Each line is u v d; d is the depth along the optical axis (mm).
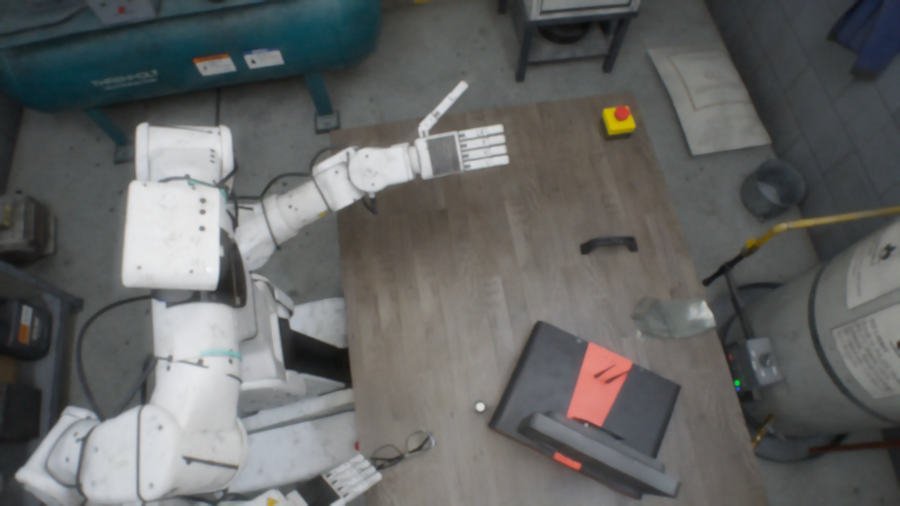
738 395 1716
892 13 1440
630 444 1053
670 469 1106
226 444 645
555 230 1317
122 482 571
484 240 1310
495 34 2534
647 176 1370
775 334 1515
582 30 2389
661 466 801
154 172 725
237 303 700
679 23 2556
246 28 1809
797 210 2165
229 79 1993
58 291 1924
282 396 1044
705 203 2182
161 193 581
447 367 1197
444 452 1129
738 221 2149
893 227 1138
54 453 671
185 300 641
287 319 1137
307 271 2097
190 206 592
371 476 1033
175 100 2424
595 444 795
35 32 1664
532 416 822
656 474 777
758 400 1656
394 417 1158
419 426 1150
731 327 1843
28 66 1777
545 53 2345
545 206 1342
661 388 1093
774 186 2188
